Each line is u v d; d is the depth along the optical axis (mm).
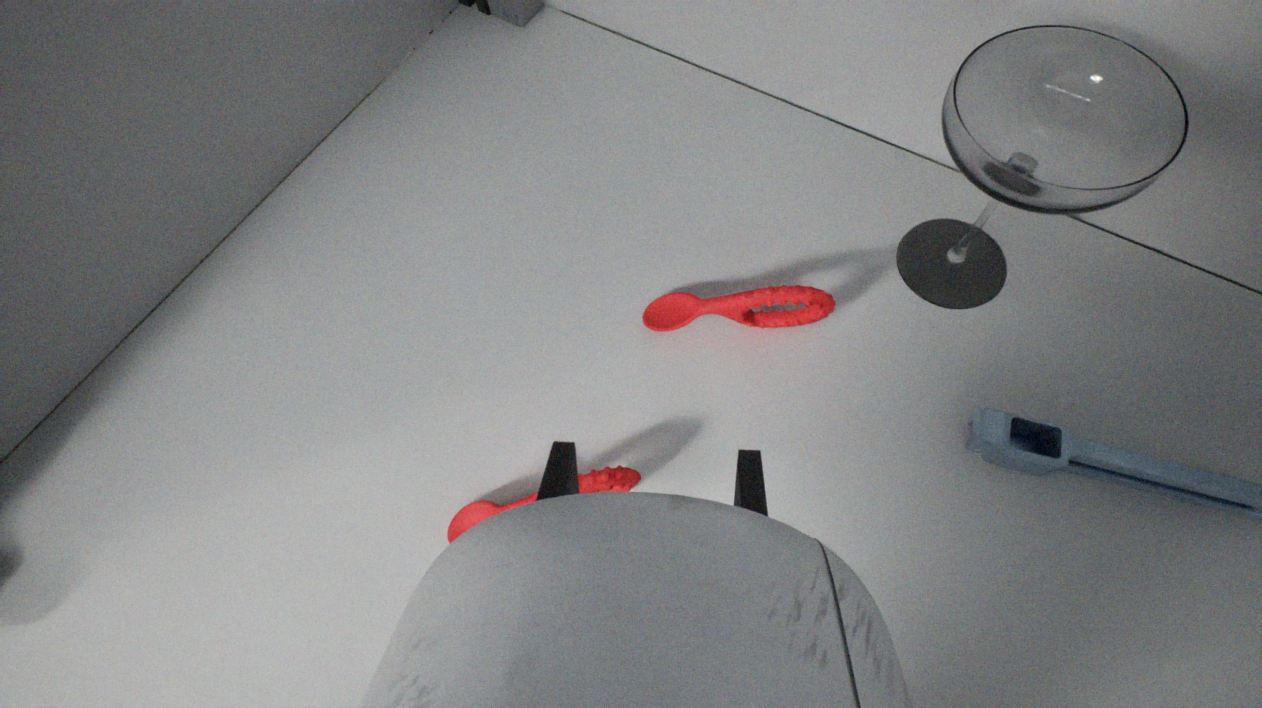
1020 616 376
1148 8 346
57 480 465
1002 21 394
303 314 504
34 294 440
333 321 499
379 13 563
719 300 439
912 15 424
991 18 397
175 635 414
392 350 484
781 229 497
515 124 565
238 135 508
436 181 547
